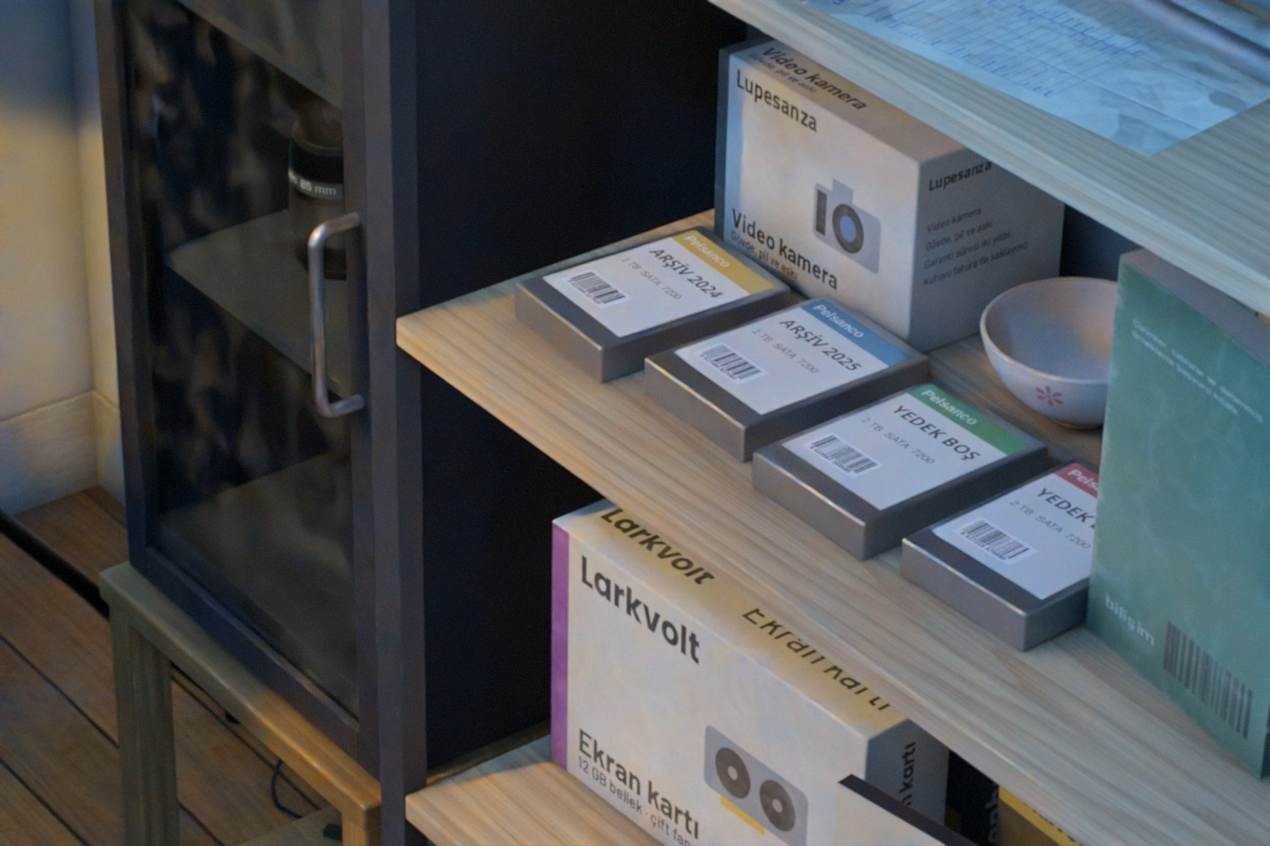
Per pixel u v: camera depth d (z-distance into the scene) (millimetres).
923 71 1934
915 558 2174
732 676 2456
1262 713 2012
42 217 3686
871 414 2294
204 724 3520
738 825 2508
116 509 3831
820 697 2398
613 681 2573
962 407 2303
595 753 2622
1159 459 2040
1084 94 1915
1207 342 1973
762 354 2353
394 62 2344
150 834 3079
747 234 2500
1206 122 1891
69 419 3808
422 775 2639
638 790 2594
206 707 3547
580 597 2572
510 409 2353
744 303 2410
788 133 2428
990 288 2421
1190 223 1800
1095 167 1847
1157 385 2024
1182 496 2029
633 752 2583
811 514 2228
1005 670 2112
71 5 3593
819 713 2392
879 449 2259
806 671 2422
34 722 3517
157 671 3006
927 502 2218
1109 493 2093
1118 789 2020
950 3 2004
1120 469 2077
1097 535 2115
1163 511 2049
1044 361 2369
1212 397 1981
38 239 3695
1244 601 2001
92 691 3561
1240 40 1850
